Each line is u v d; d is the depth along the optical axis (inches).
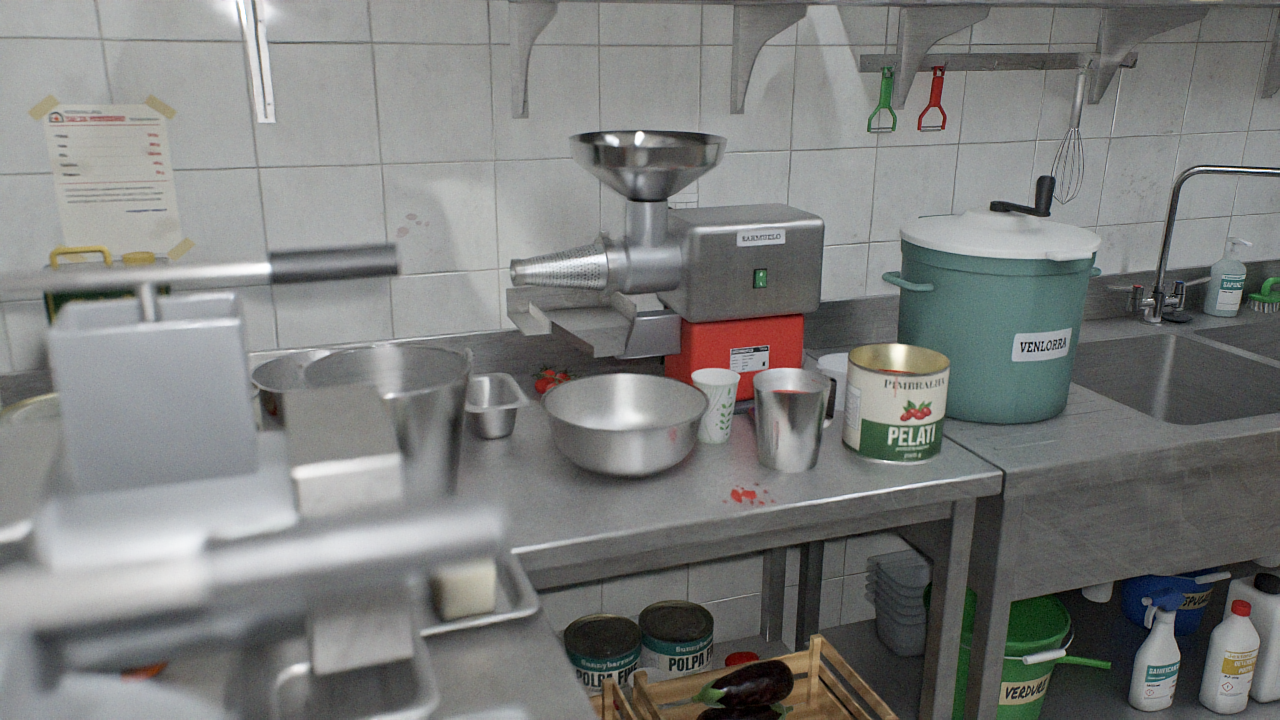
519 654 44.54
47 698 20.15
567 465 63.54
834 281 87.59
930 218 76.68
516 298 69.95
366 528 14.14
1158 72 92.75
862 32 81.66
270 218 70.52
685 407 65.06
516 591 48.52
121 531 30.69
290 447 32.55
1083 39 88.98
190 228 69.00
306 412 35.45
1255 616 86.12
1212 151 97.63
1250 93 97.09
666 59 76.79
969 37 85.11
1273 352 98.73
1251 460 72.38
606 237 68.25
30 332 67.62
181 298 33.28
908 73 82.60
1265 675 86.03
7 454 32.58
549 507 58.01
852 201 85.87
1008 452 66.83
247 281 71.22
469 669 43.49
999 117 88.40
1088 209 94.67
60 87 64.20
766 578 91.48
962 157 88.32
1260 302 100.93
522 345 78.24
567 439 59.54
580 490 60.15
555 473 62.39
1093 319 97.23
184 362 30.79
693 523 56.68
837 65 81.75
